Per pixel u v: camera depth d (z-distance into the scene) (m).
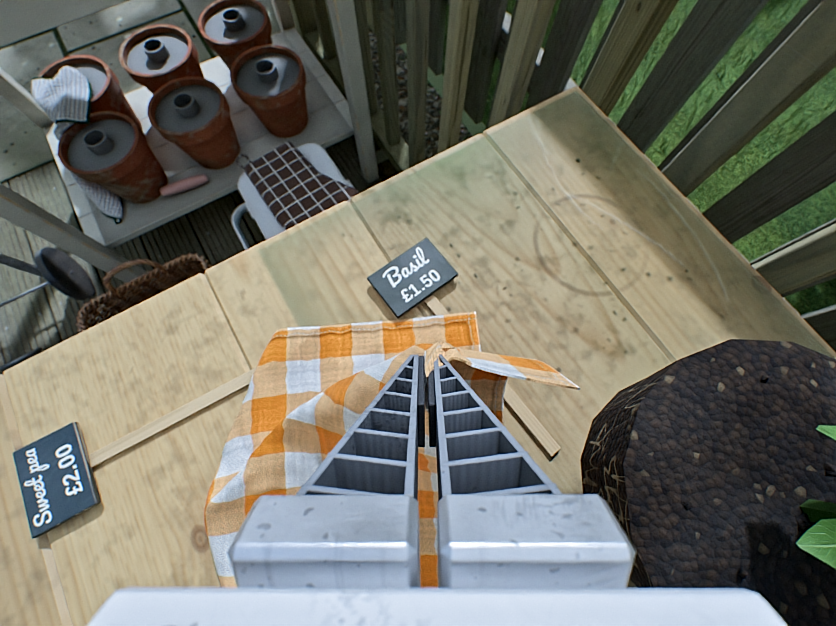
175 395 0.226
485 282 0.250
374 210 0.266
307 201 0.731
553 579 0.051
